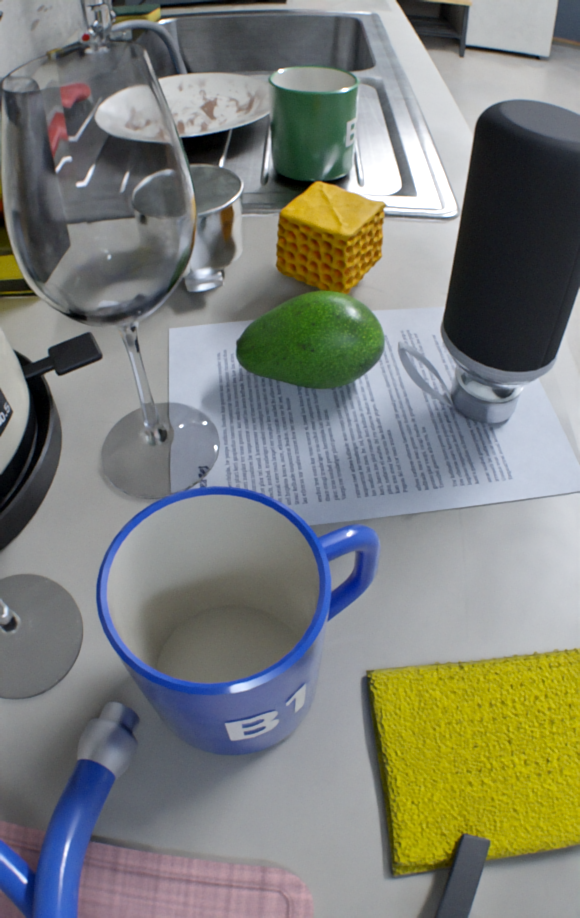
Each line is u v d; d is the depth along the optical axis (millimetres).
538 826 251
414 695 294
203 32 1041
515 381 349
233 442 391
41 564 340
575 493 371
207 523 267
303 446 390
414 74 801
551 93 3177
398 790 265
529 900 234
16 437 345
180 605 303
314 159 564
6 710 289
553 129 254
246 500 254
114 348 443
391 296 478
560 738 277
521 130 253
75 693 297
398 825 255
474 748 277
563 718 283
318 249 431
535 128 253
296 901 237
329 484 373
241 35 1048
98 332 454
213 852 253
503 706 289
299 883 242
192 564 286
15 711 289
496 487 372
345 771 277
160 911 232
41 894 197
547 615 324
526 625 320
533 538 352
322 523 358
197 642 309
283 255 451
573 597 329
